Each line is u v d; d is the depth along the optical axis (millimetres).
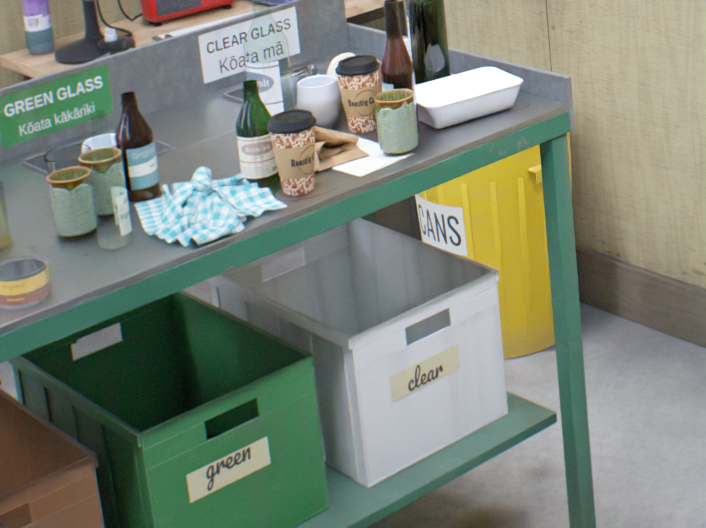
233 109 3405
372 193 2962
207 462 2990
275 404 3080
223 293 3511
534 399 4188
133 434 2891
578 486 3417
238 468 3036
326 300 3757
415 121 3069
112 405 3407
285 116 2927
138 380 3443
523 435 3424
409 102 3048
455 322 3364
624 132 4455
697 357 4327
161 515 2934
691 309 4376
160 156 3169
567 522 3649
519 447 3971
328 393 3288
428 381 3330
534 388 4242
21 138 3239
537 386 4251
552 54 4600
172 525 2952
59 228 2798
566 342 3350
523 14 4653
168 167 3108
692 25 4199
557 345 3372
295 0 3656
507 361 4394
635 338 4458
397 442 3293
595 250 4635
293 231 2853
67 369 3327
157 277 2678
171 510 2947
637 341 4441
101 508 3076
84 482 2821
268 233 2818
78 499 2816
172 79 3460
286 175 2908
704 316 4346
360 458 3252
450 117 3178
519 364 4373
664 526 3603
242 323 3282
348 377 3223
